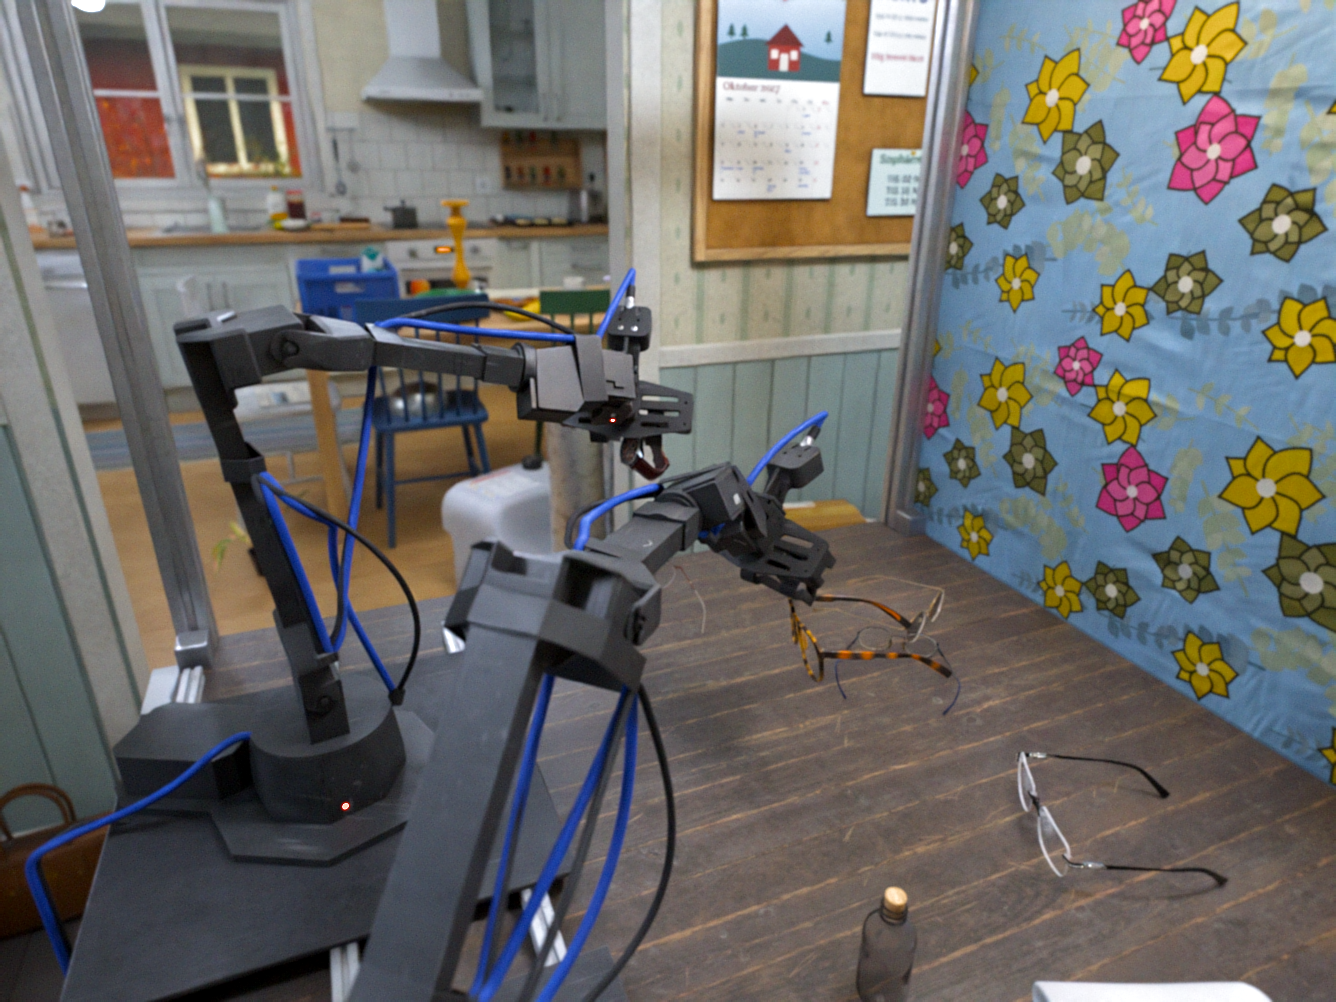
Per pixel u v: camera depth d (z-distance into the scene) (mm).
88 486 1484
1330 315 800
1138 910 715
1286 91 808
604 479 2291
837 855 767
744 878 742
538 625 437
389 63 4453
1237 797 843
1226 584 934
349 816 757
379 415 2947
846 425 2011
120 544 2995
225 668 1030
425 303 2684
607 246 4980
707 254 1694
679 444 1855
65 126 824
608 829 793
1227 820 814
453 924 397
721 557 1328
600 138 5297
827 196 1746
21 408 1360
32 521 1433
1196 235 910
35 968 1453
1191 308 927
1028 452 1177
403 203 4847
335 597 2661
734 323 1804
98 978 617
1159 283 958
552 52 4707
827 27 1616
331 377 4712
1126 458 1031
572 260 4928
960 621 1154
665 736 920
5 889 1454
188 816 765
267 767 732
